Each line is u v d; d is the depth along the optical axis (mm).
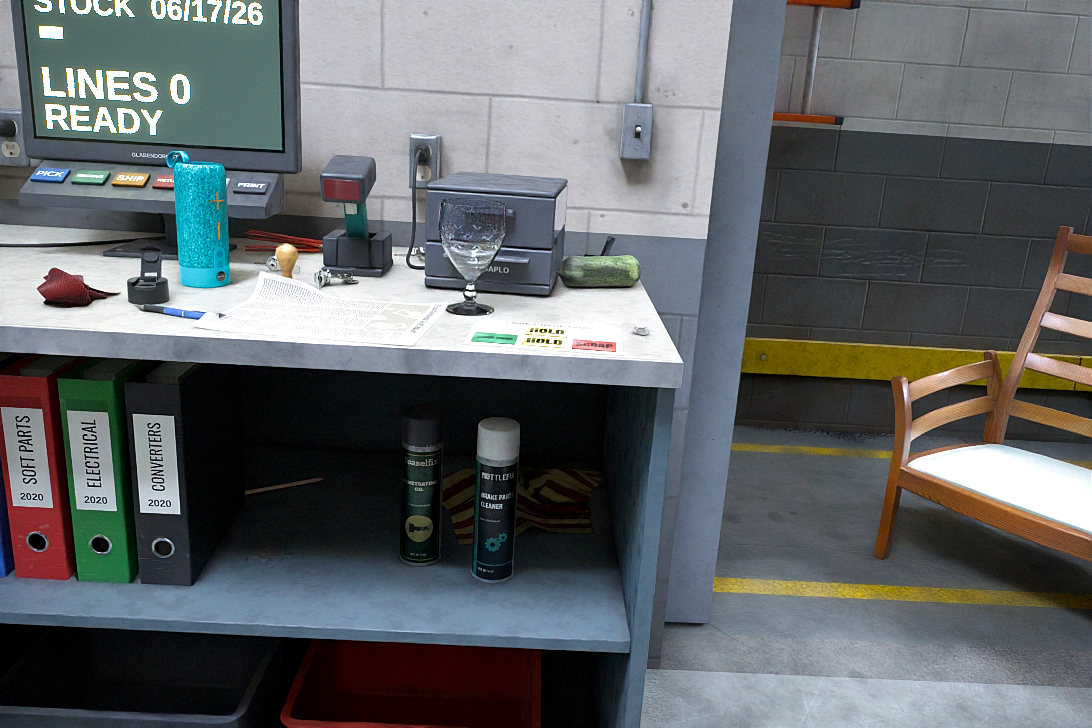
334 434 1834
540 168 1707
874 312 3496
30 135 1471
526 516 1571
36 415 1234
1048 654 2180
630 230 1743
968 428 3641
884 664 2101
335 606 1285
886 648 2165
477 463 1334
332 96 1665
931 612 2336
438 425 1354
